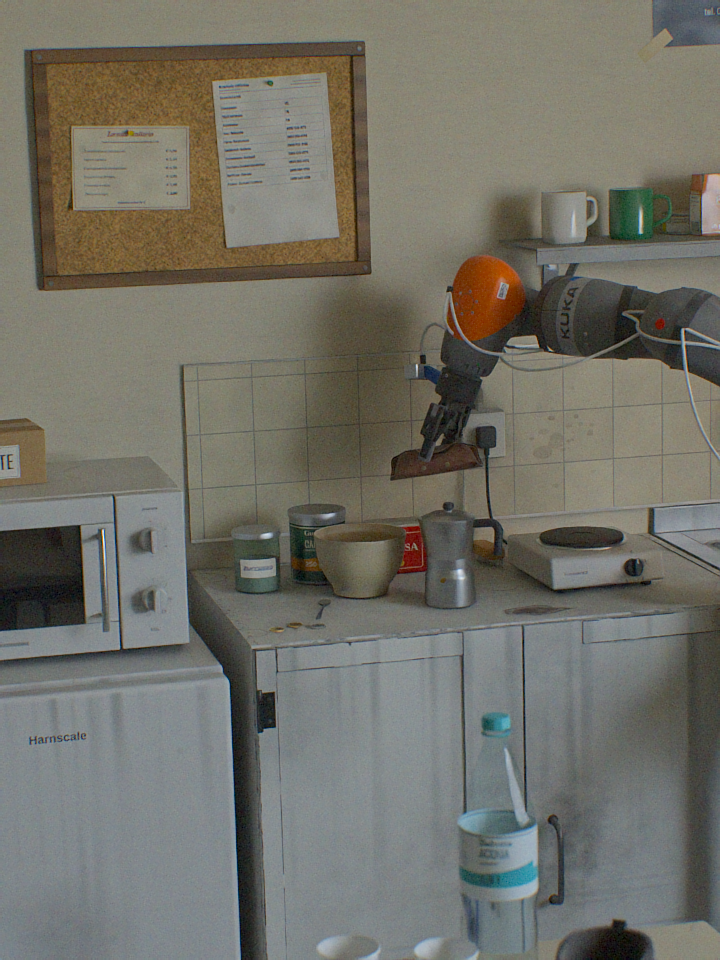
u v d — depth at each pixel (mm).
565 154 4158
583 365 4228
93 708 3454
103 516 3574
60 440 4017
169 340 4034
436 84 4075
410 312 4136
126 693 3464
